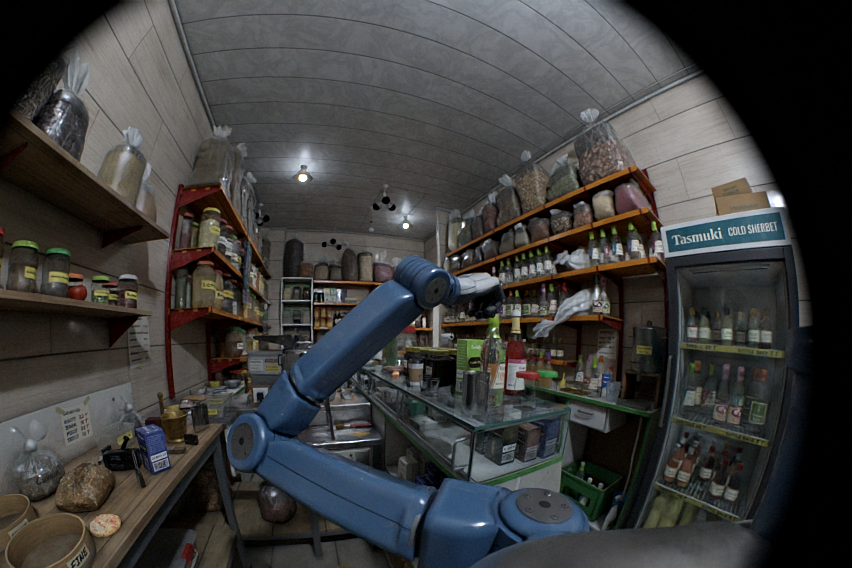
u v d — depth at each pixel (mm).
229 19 483
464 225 2620
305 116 1458
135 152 512
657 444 737
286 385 431
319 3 506
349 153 2007
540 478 638
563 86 844
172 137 898
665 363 1016
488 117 1374
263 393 1340
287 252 3678
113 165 460
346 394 1656
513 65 821
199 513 1229
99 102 317
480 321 2484
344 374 446
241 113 1291
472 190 2572
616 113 839
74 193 349
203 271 1740
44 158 179
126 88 398
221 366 2027
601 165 962
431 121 1528
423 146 1873
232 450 416
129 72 355
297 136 1695
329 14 586
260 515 1319
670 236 605
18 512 187
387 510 280
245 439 410
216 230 1330
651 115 612
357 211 3309
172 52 504
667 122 535
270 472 373
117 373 817
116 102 395
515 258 1967
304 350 1156
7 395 262
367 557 1275
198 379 1776
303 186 2567
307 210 3200
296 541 1378
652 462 748
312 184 2541
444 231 3172
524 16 443
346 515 297
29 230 277
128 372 901
